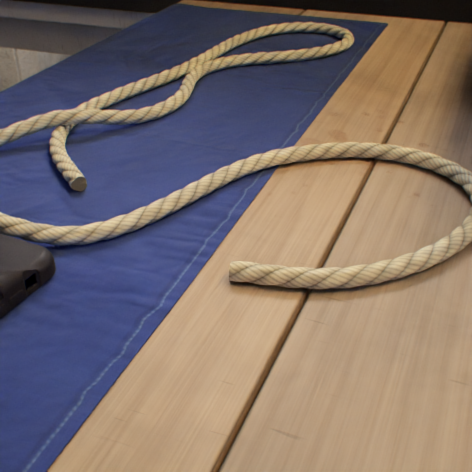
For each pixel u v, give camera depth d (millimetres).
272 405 253
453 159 429
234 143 452
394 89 539
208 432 242
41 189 400
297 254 339
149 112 480
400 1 756
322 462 230
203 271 327
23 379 265
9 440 239
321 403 253
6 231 338
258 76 567
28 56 2753
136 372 269
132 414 250
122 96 516
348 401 254
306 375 266
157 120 488
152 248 344
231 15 741
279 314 298
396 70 578
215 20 724
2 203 386
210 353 277
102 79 566
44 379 264
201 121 485
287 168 421
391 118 488
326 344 281
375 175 411
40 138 464
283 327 291
